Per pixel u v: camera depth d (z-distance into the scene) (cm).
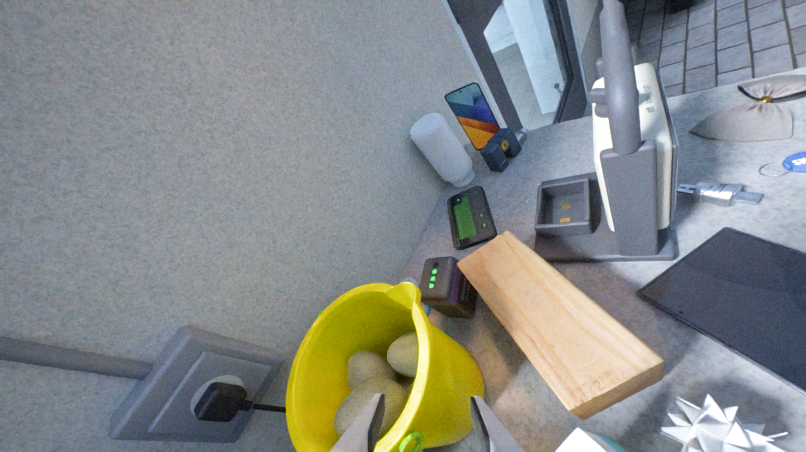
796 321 23.9
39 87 23.9
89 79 25.9
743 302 26.4
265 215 37.5
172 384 28.0
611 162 22.5
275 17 37.3
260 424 38.2
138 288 28.9
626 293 32.6
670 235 32.2
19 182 23.3
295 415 27.7
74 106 25.3
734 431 19.6
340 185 45.6
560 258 38.1
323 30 42.3
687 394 25.4
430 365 22.7
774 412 22.2
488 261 35.7
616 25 20.9
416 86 57.6
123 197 27.8
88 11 25.6
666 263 32.1
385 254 53.4
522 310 29.6
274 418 39.5
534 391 32.2
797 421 21.4
